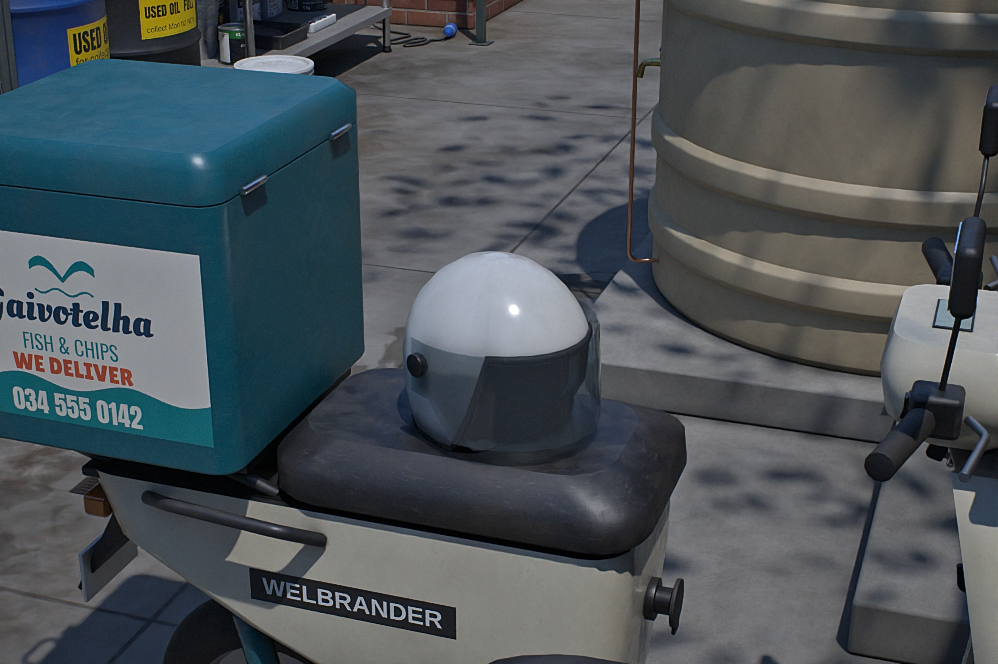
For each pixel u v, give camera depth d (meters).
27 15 5.002
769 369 3.885
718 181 3.901
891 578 2.982
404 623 2.057
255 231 1.955
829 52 3.593
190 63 5.838
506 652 2.021
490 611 2.006
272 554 2.091
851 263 3.749
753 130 3.789
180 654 2.383
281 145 1.993
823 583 3.191
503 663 1.210
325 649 2.122
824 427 3.799
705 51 3.868
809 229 3.770
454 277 1.986
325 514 2.043
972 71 3.510
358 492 2.002
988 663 1.775
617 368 3.926
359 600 2.068
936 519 3.192
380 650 2.089
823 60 3.608
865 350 3.816
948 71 3.516
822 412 3.787
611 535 1.913
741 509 3.475
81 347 1.988
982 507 1.792
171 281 1.903
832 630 3.032
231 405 1.966
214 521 2.037
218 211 1.866
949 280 1.985
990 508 1.789
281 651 2.321
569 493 1.931
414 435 2.051
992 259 2.113
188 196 1.851
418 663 2.076
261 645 2.193
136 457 2.026
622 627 1.998
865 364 3.830
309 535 2.036
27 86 2.161
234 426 1.979
